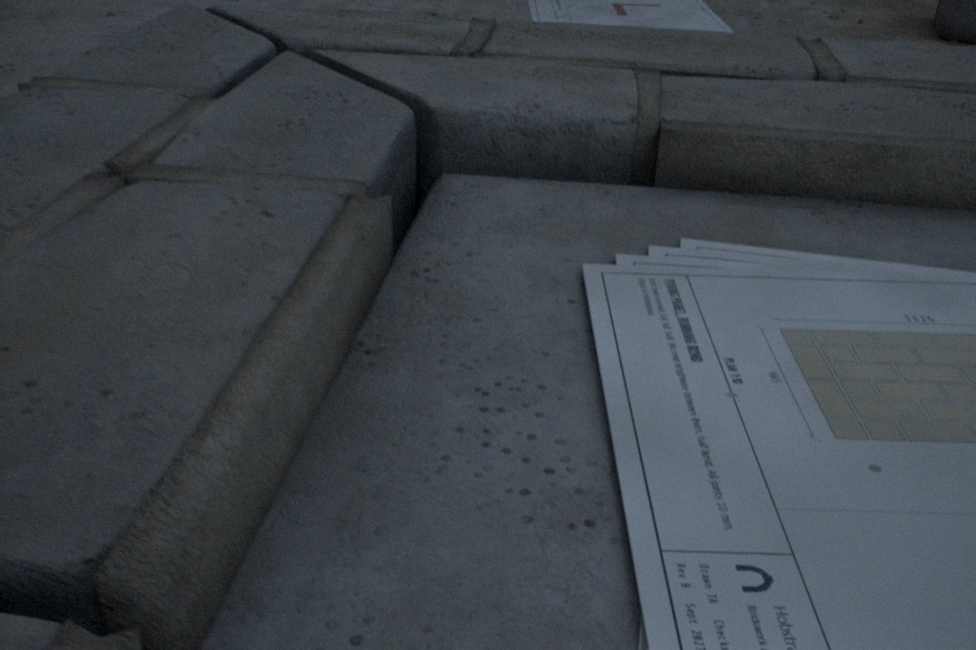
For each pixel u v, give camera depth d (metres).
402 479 0.270
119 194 0.371
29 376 0.257
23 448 0.230
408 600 0.231
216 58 0.549
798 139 0.455
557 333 0.345
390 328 0.344
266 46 0.579
